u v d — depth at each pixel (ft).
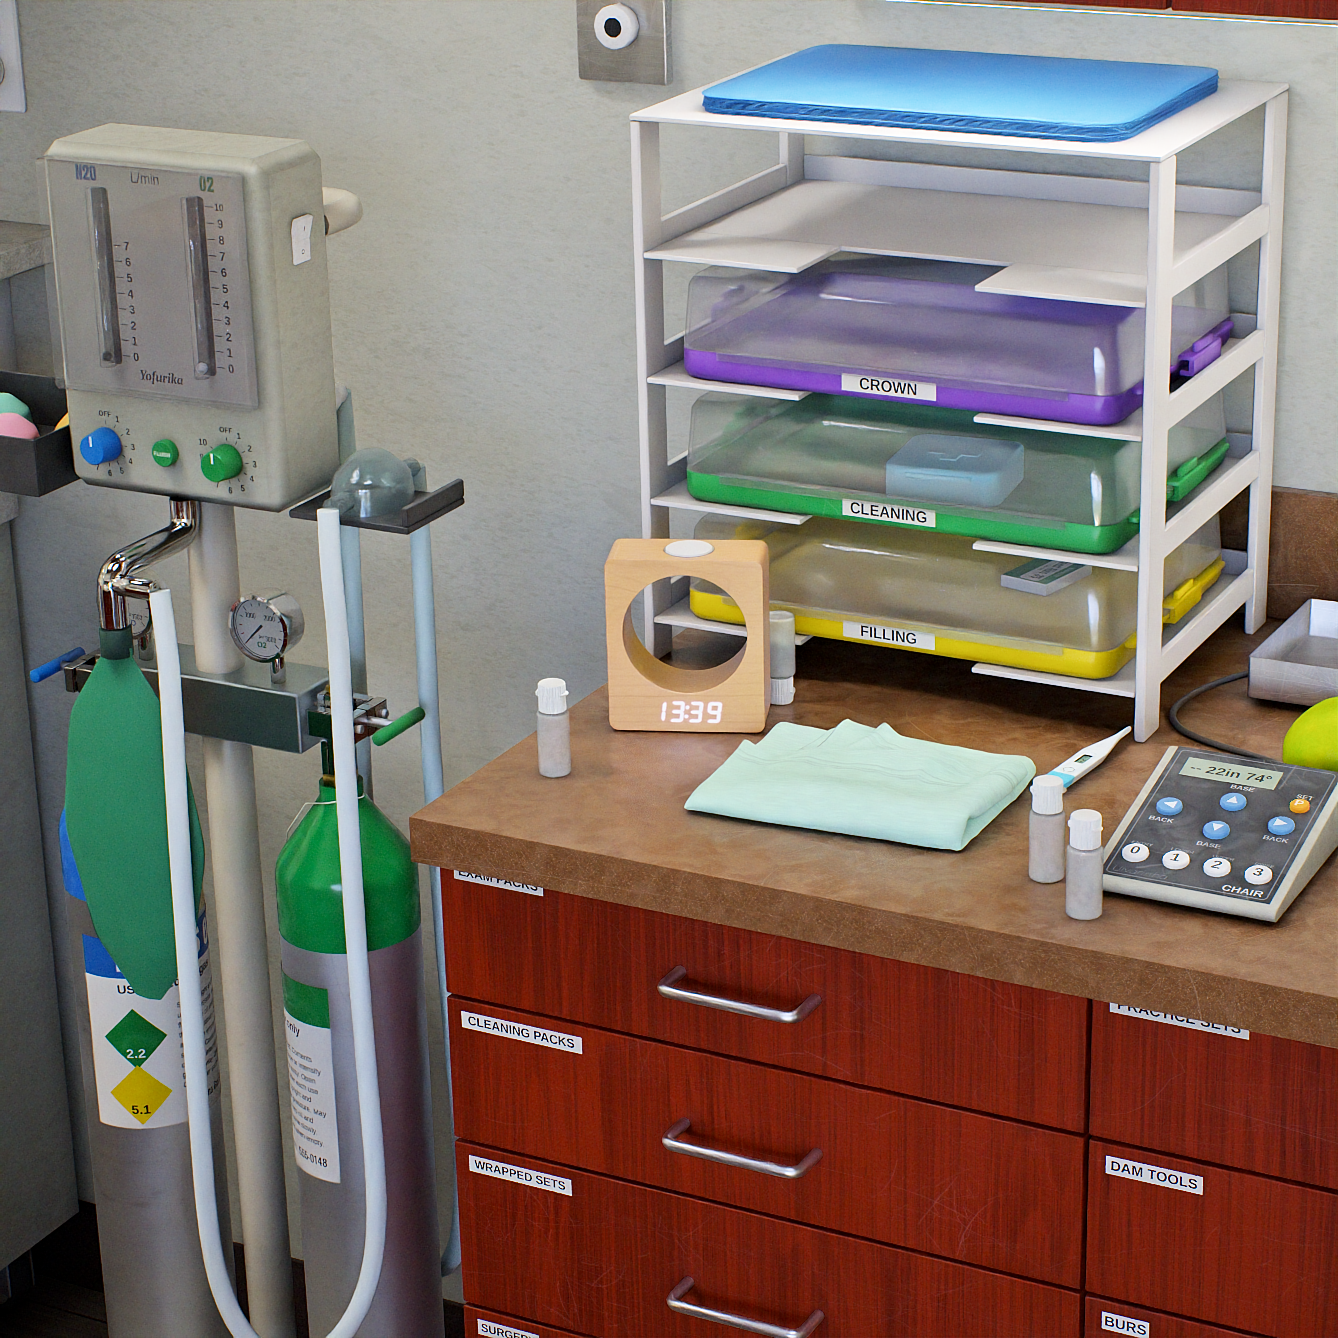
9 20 9.219
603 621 8.951
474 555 9.085
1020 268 7.190
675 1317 7.181
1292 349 7.755
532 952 7.035
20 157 9.385
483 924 7.074
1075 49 7.767
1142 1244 6.539
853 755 7.051
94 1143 8.822
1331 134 7.540
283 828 9.745
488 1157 7.286
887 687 7.590
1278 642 7.591
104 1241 8.927
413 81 8.672
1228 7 6.439
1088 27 7.734
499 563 9.053
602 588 8.917
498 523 9.010
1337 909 6.399
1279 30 7.518
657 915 6.844
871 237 7.501
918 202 7.828
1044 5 6.755
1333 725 6.797
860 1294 6.917
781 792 6.863
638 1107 7.036
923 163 8.050
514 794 7.047
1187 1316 6.564
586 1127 7.124
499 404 8.880
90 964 8.574
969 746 7.237
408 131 8.731
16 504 9.727
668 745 7.288
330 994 8.220
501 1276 7.384
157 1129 8.719
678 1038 6.924
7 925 10.048
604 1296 7.258
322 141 8.872
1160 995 6.217
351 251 8.946
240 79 8.933
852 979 6.662
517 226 8.667
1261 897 6.357
